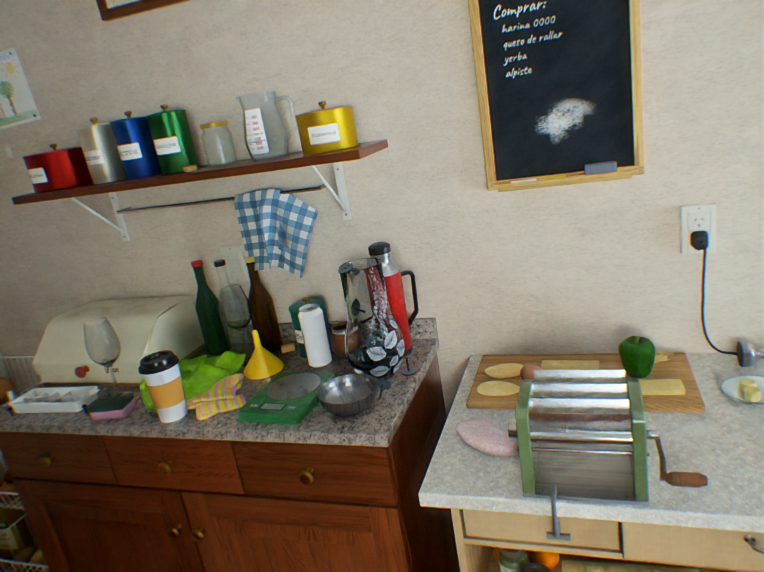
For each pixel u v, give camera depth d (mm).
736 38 1226
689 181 1341
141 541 1606
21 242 2026
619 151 1354
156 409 1427
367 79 1484
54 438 1570
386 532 1329
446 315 1636
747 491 988
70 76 1744
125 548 1638
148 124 1599
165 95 1670
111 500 1585
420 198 1546
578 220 1443
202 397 1452
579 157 1384
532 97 1371
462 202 1515
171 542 1580
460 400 1423
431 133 1480
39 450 1606
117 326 1710
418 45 1420
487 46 1364
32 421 1557
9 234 2031
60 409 1575
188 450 1433
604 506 1008
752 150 1284
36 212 1961
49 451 1594
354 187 1591
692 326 1446
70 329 1767
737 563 1051
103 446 1522
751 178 1302
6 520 2304
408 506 1362
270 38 1524
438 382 1677
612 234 1430
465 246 1552
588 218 1435
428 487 1129
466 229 1536
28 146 1878
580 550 1166
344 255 1669
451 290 1606
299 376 1501
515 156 1427
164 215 1809
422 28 1404
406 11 1402
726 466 1054
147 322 1679
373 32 1441
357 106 1514
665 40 1265
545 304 1540
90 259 1958
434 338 1649
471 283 1582
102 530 1642
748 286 1378
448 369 1691
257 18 1516
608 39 1286
